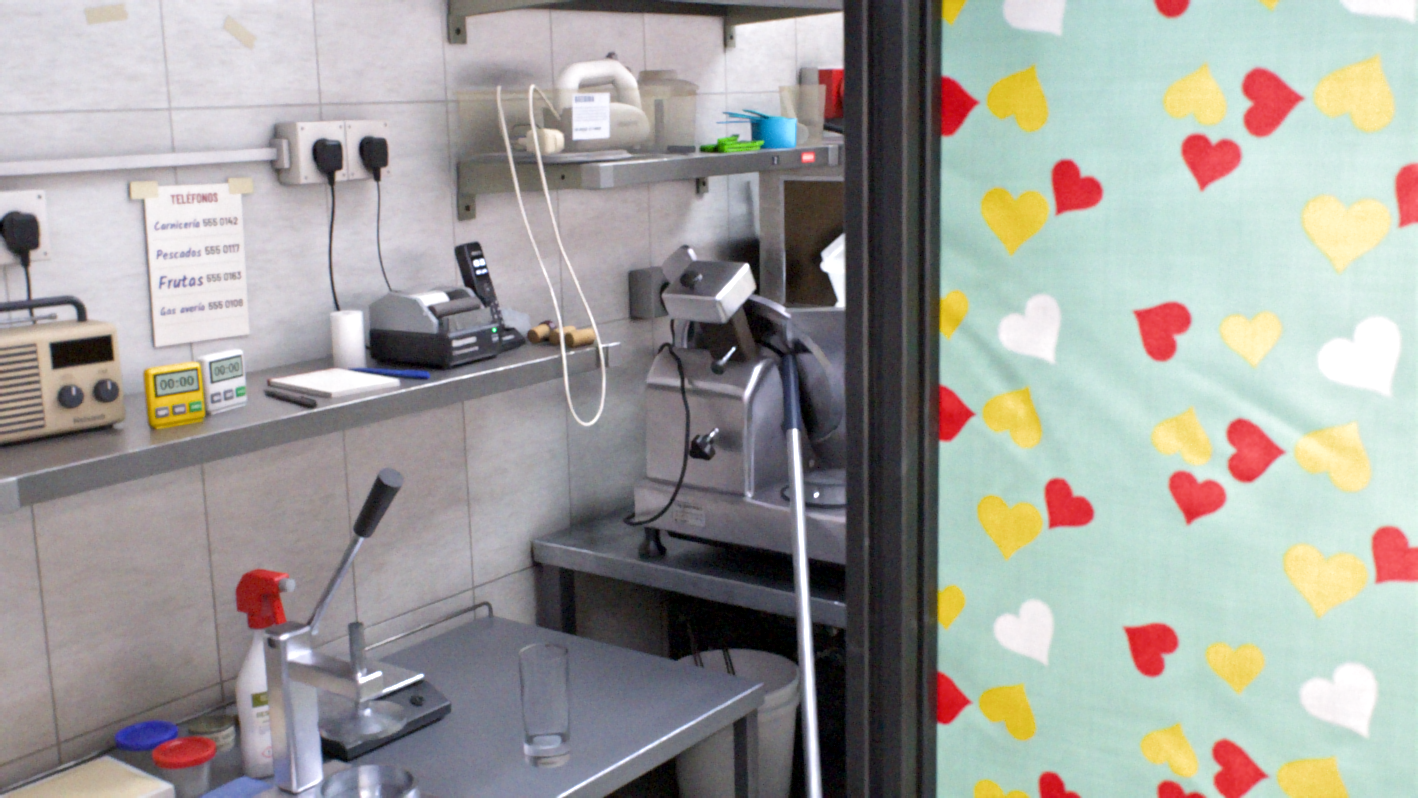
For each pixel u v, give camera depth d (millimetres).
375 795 1851
